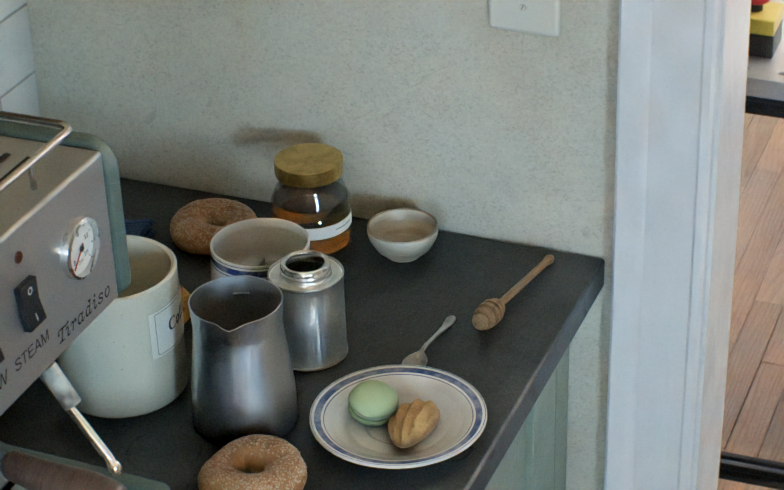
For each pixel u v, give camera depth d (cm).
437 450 153.2
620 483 192.4
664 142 172.1
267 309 158.3
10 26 191.9
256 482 147.8
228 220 187.2
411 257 180.9
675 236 176.5
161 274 164.0
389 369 163.1
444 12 176.0
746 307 345.5
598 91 173.8
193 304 155.8
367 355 168.4
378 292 177.8
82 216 123.9
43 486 121.7
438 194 186.3
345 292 178.0
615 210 177.0
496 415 159.6
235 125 191.6
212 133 193.3
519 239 185.2
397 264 182.2
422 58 179.4
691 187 173.4
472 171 183.4
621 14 166.8
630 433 189.1
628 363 184.8
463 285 178.4
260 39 185.4
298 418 160.1
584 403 191.8
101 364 157.6
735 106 177.1
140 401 160.0
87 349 157.2
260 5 183.4
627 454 190.4
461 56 177.6
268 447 152.0
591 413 192.1
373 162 187.4
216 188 196.5
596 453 194.4
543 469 187.2
